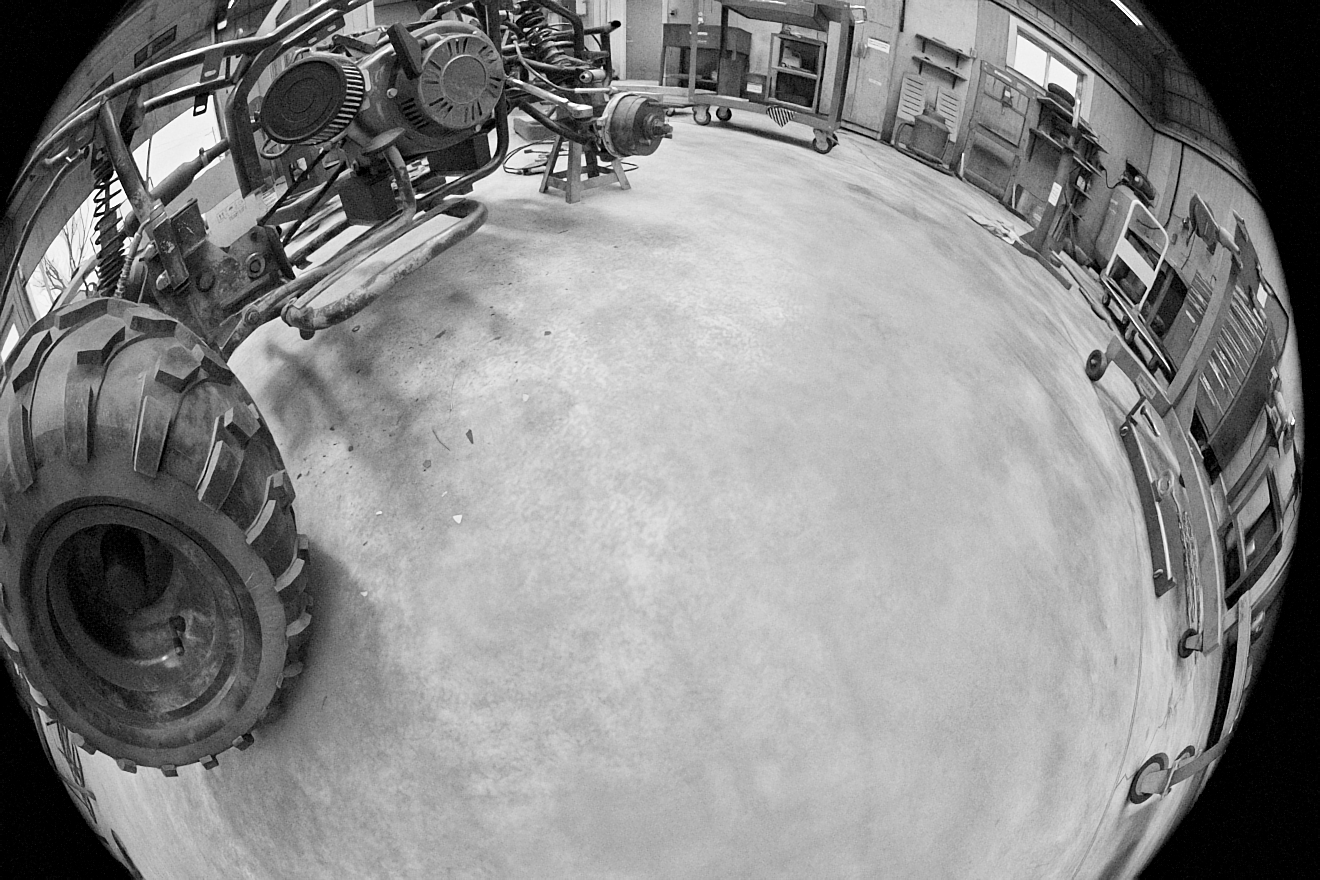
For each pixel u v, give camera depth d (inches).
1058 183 29.45
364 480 14.54
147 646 3.43
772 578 12.51
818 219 31.79
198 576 5.53
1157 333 32.86
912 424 16.64
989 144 75.88
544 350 19.16
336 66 5.46
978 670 9.31
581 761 8.92
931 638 10.54
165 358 3.67
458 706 9.68
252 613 6.39
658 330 20.10
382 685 9.70
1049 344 23.50
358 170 16.68
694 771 8.72
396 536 13.13
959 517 13.47
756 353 19.19
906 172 62.73
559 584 12.43
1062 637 8.85
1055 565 11.20
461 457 15.36
